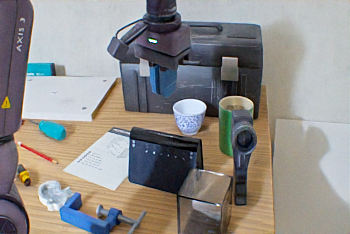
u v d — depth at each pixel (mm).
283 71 1190
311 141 1238
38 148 902
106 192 749
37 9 1290
